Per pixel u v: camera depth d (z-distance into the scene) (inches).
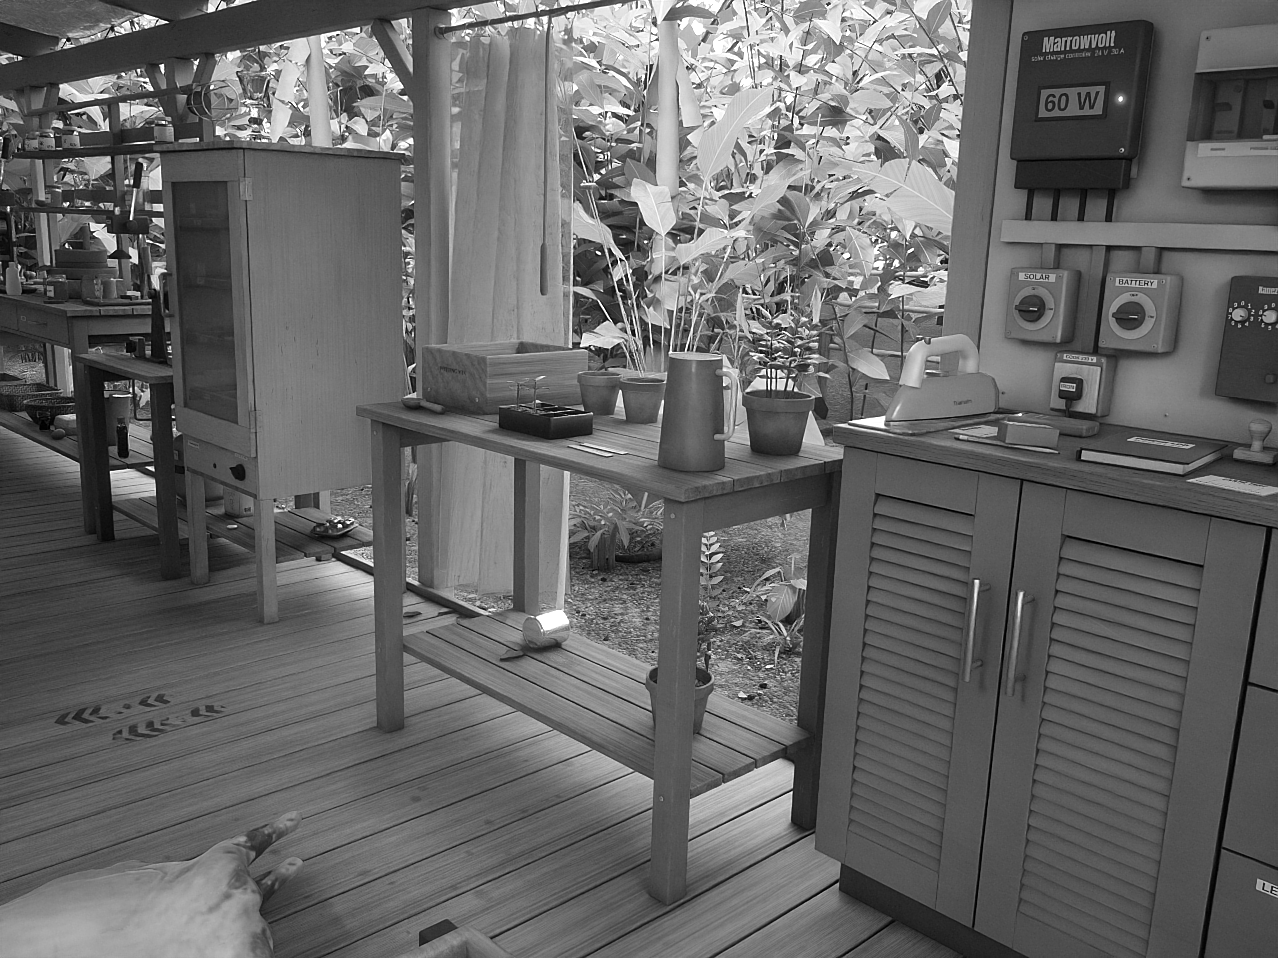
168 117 178.86
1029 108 80.32
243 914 70.53
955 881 76.11
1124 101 75.59
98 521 169.78
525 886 85.39
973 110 86.43
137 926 67.83
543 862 88.67
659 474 79.12
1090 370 79.94
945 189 196.98
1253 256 73.43
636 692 99.64
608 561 188.97
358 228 136.90
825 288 292.58
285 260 131.29
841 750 81.67
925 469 73.61
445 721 113.01
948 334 90.45
